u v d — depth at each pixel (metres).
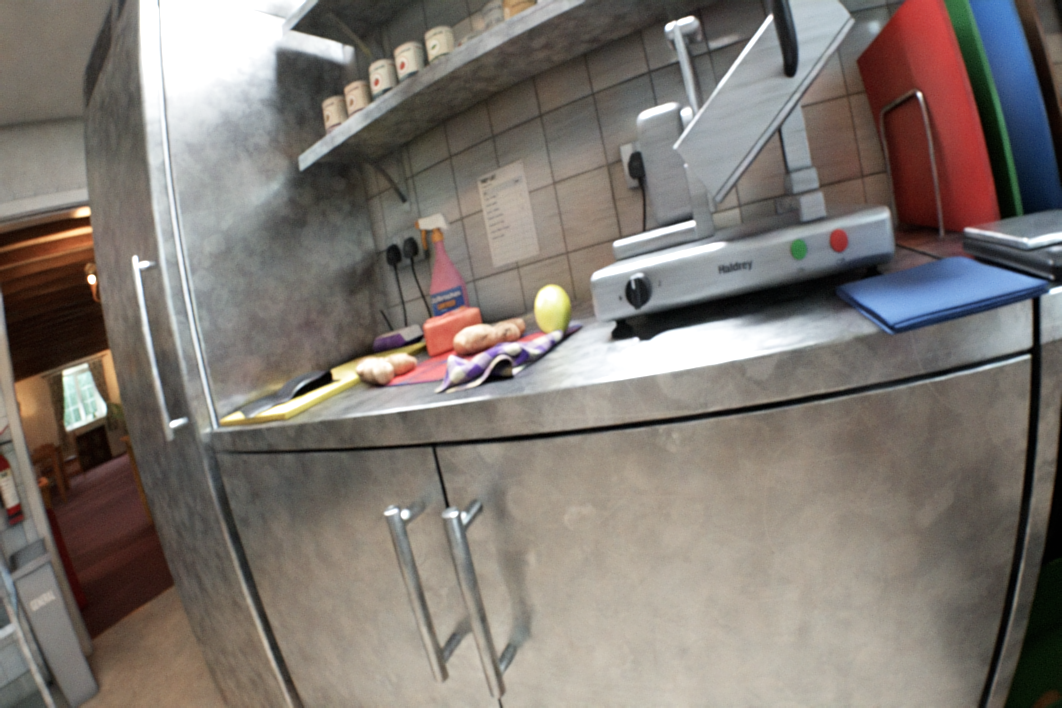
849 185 0.856
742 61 0.458
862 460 0.349
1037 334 0.252
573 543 0.502
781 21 0.397
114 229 0.983
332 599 0.760
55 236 2.492
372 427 0.615
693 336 0.502
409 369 0.830
